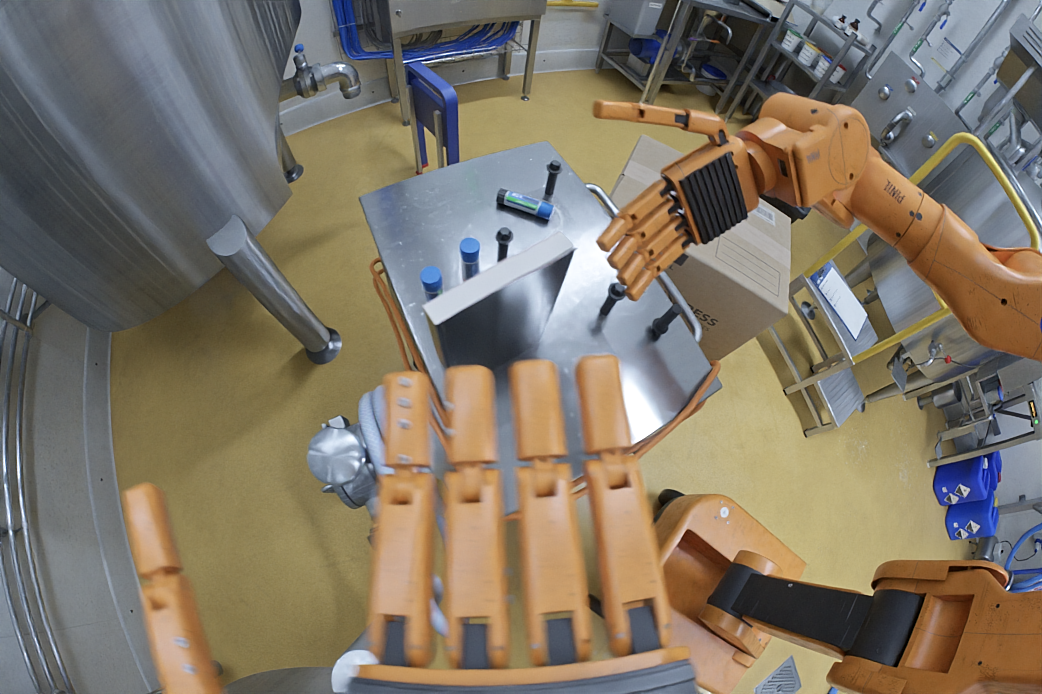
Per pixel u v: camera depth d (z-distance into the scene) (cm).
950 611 20.6
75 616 50.5
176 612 6.0
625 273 30.7
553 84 213.6
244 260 75.4
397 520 9.3
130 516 6.9
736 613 62.1
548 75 217.9
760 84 185.0
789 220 118.2
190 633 5.9
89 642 50.2
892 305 107.1
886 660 24.7
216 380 127.6
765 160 25.5
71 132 25.1
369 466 51.3
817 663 105.0
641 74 197.4
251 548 108.1
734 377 149.9
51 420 75.0
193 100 44.0
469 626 7.7
